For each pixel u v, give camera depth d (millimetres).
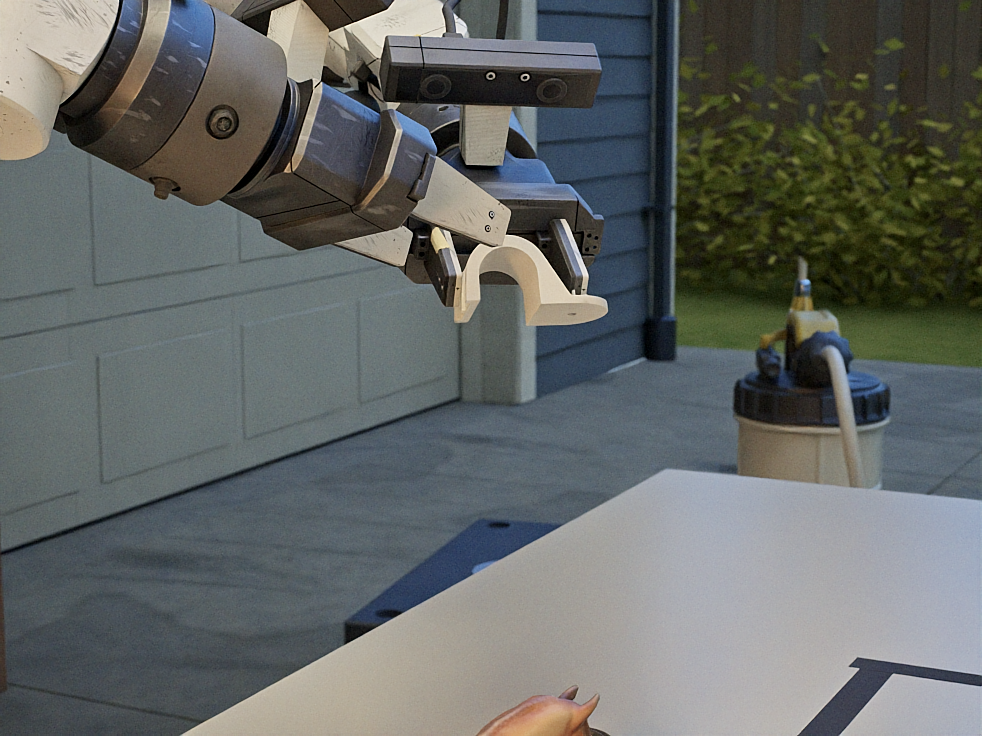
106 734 3251
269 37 911
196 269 5033
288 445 5510
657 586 1418
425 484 5188
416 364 6165
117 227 4712
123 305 4764
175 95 816
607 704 1156
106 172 4657
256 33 860
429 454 5589
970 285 9180
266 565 4349
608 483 5196
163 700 3424
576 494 5064
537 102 1054
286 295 5439
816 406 3160
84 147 835
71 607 4014
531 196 1036
